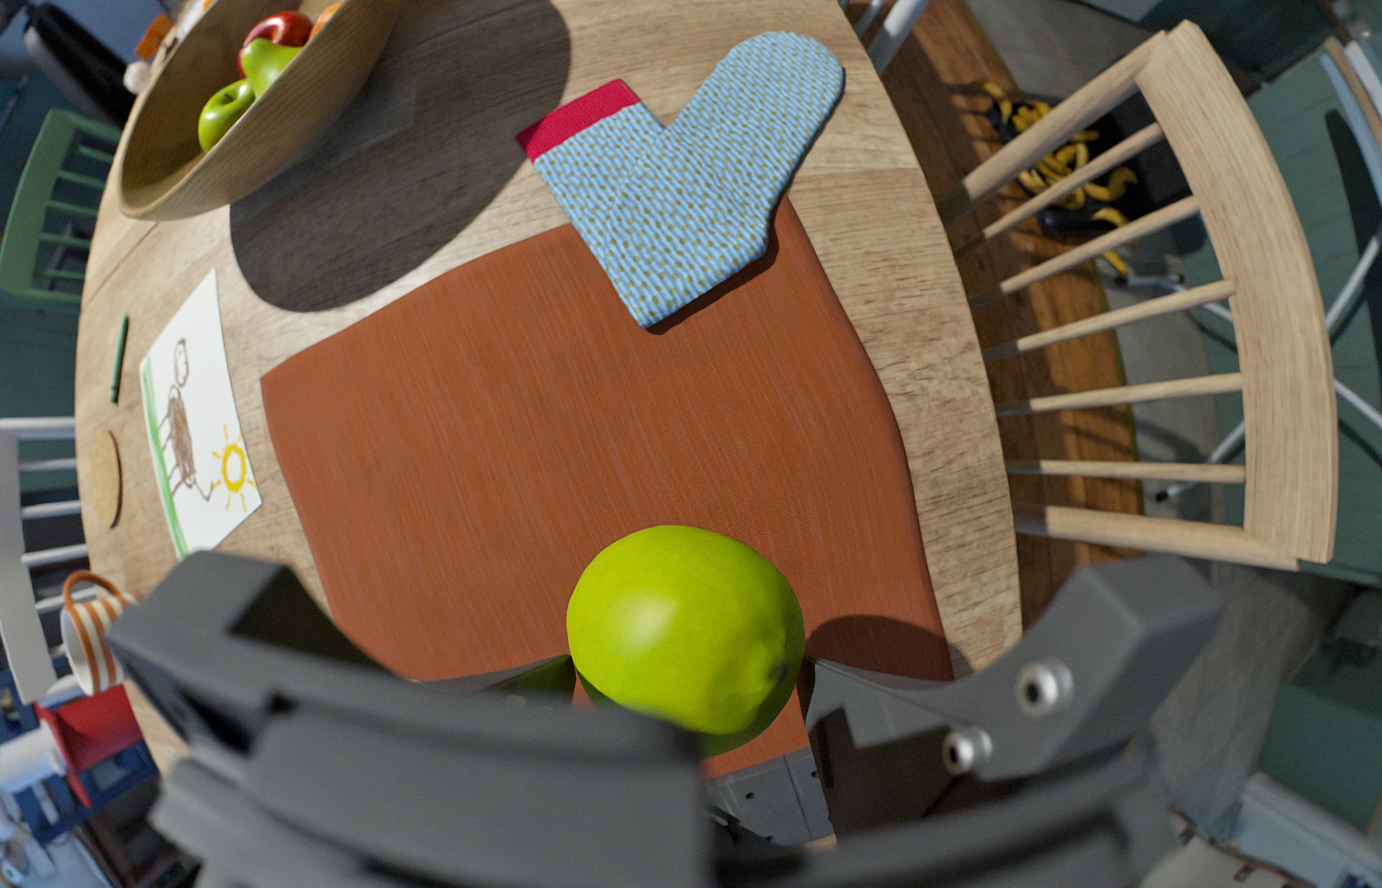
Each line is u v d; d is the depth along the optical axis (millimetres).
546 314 244
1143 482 1021
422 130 239
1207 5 675
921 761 64
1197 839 460
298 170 237
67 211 214
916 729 67
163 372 236
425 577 246
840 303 246
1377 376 374
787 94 239
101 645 167
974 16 976
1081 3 980
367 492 244
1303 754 796
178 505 240
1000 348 460
